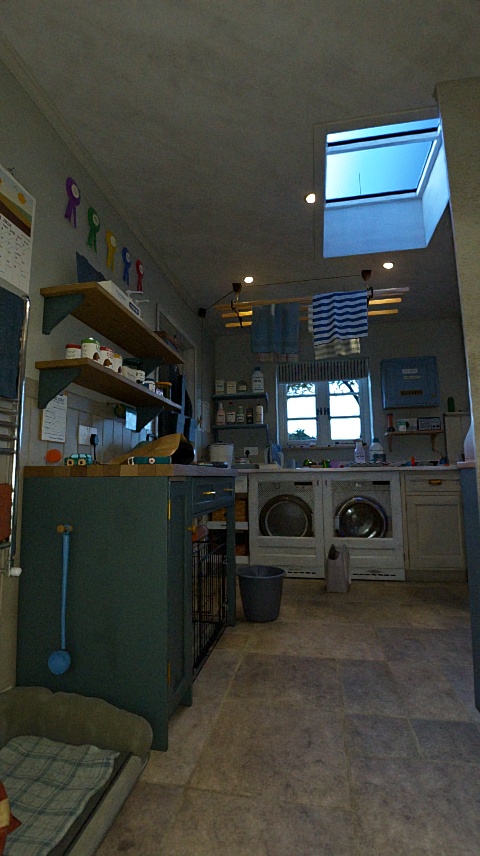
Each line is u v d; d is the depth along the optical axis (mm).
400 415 3898
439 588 2922
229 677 1666
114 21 1290
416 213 2690
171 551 1317
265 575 2556
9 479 1245
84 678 1280
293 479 3393
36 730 1162
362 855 841
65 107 1610
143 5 1244
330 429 4209
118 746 1101
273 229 2476
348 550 3102
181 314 3264
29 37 1329
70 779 988
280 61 1437
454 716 1349
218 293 3350
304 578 3299
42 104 1552
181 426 2952
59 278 1670
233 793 1032
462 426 3714
